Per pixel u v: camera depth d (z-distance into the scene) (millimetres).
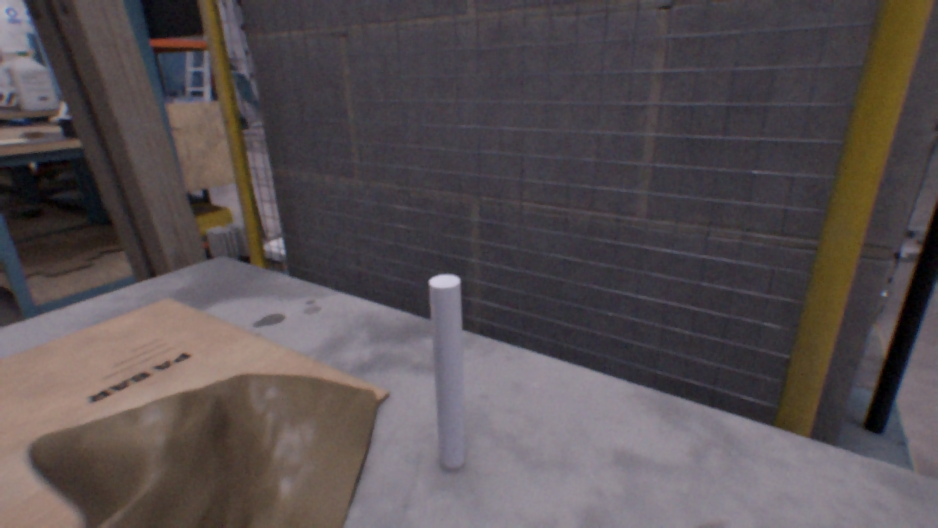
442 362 250
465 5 523
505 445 293
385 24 589
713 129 430
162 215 808
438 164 609
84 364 382
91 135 800
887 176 376
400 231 682
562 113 500
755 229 436
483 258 616
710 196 448
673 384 526
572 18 466
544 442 294
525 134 531
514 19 499
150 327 435
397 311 460
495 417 316
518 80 516
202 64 7865
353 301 483
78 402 337
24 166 3294
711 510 247
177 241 835
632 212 492
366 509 253
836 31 366
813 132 392
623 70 455
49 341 417
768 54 392
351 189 711
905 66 309
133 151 757
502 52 516
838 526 238
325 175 735
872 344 715
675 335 507
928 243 425
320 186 748
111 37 709
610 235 513
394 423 314
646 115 457
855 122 332
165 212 811
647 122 459
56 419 321
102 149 808
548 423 310
